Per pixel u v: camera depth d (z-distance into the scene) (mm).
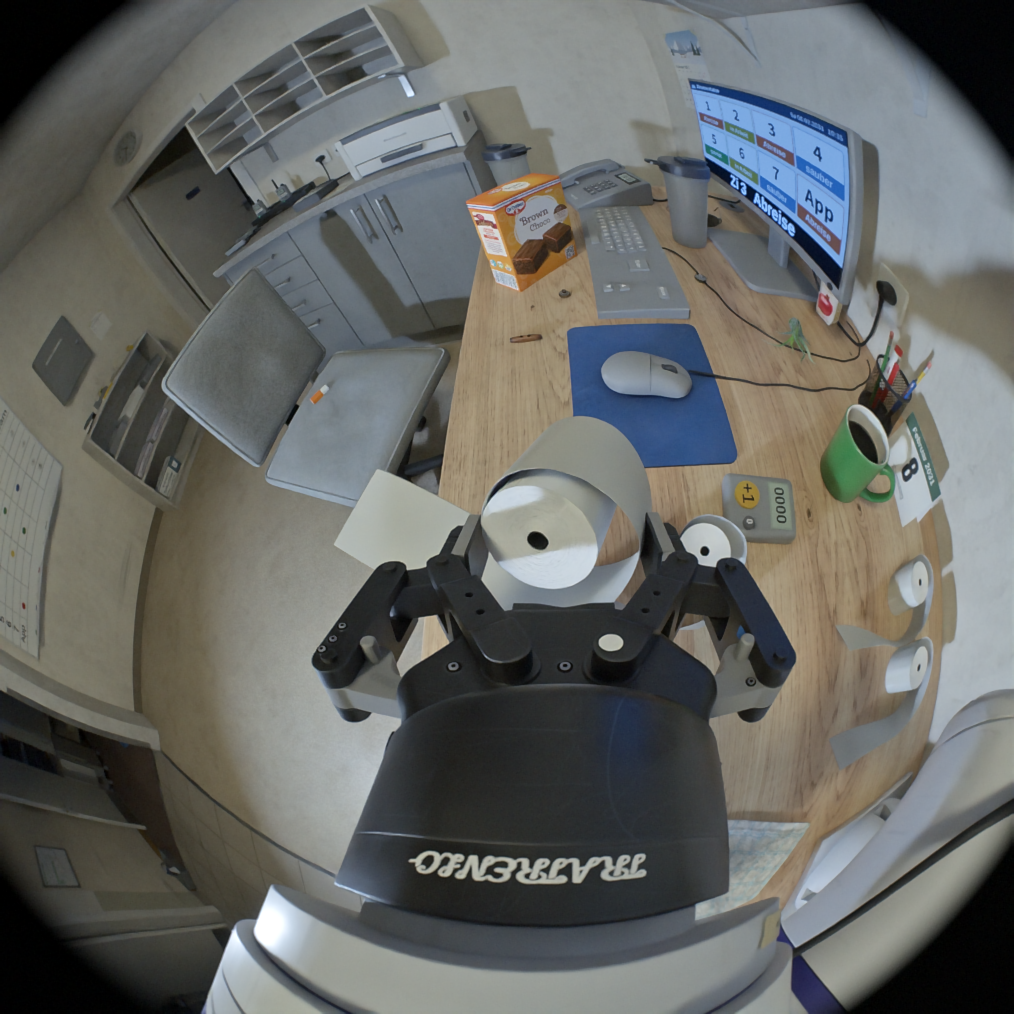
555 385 493
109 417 1369
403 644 137
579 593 215
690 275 533
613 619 98
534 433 470
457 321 1487
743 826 206
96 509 1298
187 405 731
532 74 683
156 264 1302
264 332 894
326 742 1072
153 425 1680
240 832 900
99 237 671
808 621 291
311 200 934
